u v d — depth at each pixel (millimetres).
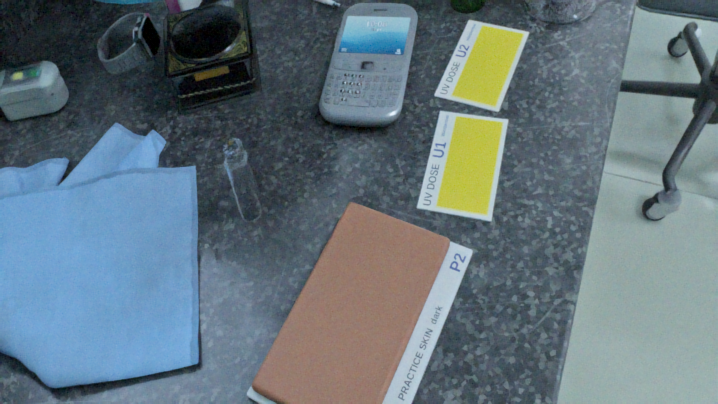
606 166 1602
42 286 508
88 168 584
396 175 539
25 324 488
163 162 588
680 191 1530
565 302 454
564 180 511
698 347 1322
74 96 658
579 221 488
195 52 595
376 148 559
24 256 517
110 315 501
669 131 1631
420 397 433
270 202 544
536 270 471
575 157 521
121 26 692
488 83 579
